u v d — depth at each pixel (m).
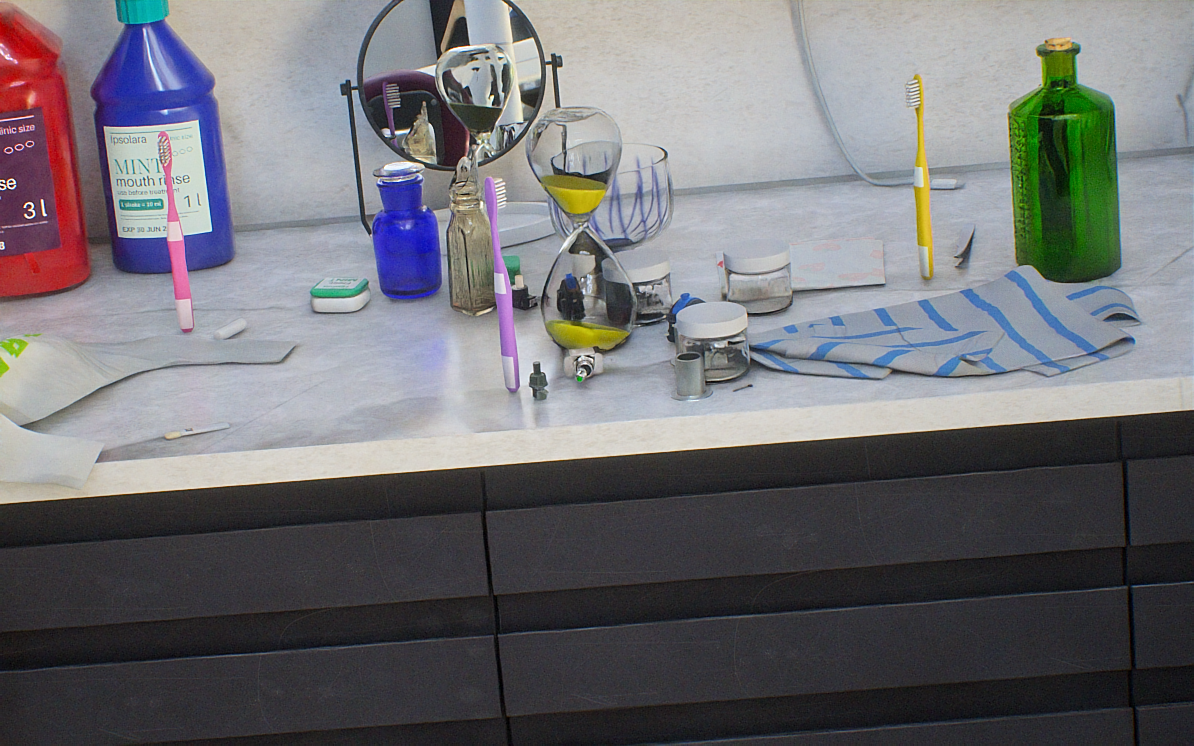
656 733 2.888
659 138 3.312
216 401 2.890
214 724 2.865
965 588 2.840
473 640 2.834
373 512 2.838
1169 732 2.837
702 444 2.755
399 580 2.821
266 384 2.918
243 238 3.328
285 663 2.846
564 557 2.810
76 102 3.322
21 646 2.885
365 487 2.832
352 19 3.288
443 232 3.255
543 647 2.834
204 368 2.973
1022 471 2.774
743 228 3.204
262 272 3.219
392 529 2.808
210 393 2.910
